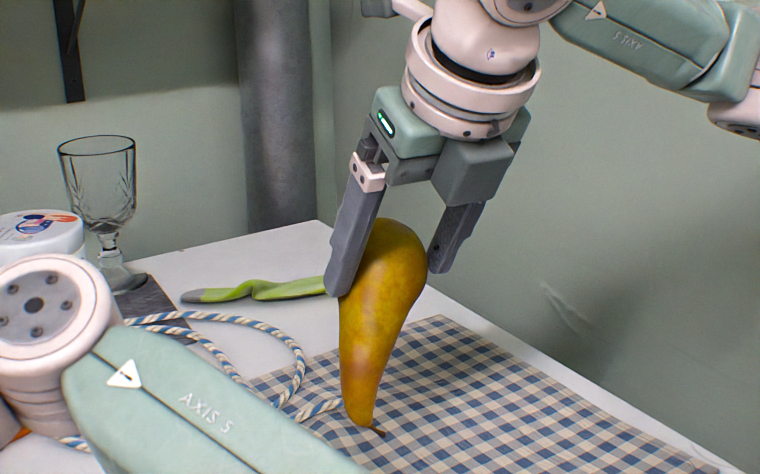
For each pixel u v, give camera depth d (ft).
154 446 0.973
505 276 3.786
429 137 1.589
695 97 1.769
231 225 4.629
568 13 1.476
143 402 1.005
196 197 4.486
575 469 2.409
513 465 2.431
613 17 1.510
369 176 1.661
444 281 4.180
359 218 1.737
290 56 4.123
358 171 1.685
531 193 3.542
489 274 3.877
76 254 3.038
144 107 4.223
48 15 3.893
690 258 2.942
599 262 3.299
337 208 4.922
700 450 2.483
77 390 1.016
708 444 3.033
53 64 3.960
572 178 3.332
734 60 1.657
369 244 1.930
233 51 4.372
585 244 3.343
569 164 3.331
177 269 3.703
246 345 3.091
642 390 3.243
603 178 3.199
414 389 2.799
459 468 2.424
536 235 3.567
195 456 0.965
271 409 1.004
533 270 3.624
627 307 3.225
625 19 1.521
